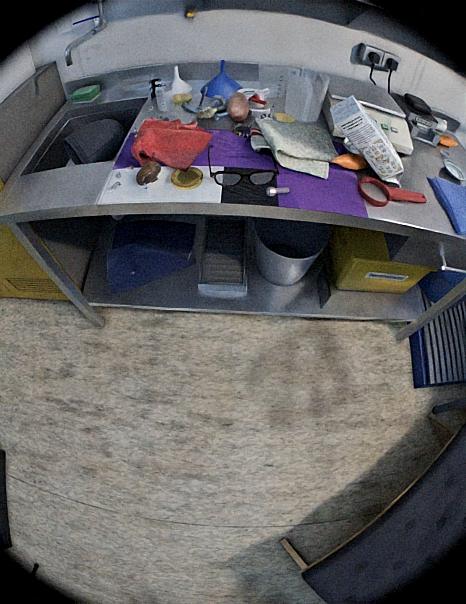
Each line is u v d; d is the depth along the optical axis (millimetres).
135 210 612
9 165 662
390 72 659
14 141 648
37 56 625
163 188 602
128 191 600
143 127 662
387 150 536
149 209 610
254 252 1343
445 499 677
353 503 1089
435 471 737
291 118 723
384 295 1273
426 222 596
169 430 1238
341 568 607
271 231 1282
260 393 1315
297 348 1402
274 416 1273
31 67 600
